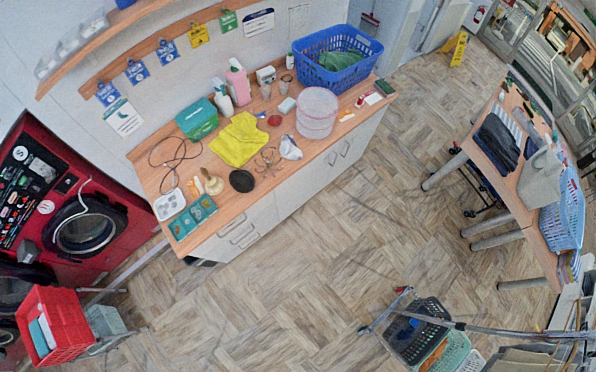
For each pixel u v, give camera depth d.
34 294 0.584
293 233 1.667
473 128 1.148
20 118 0.388
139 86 0.706
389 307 1.330
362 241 1.645
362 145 1.516
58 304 0.661
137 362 1.206
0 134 0.294
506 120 1.174
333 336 1.382
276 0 0.794
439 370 0.990
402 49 1.994
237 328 1.397
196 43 0.693
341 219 1.709
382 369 1.259
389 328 1.201
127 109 0.736
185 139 0.973
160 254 1.573
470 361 1.064
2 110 0.265
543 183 0.739
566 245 0.642
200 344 1.332
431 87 2.307
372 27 1.956
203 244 0.906
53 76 0.293
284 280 1.539
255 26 0.854
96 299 1.294
